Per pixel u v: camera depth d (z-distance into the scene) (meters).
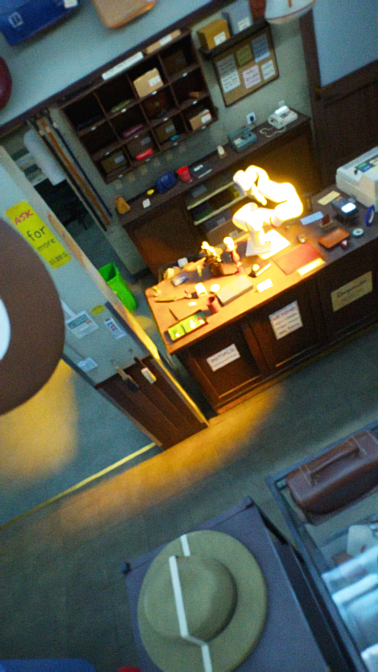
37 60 1.211
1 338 0.487
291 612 0.880
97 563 2.620
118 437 3.199
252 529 1.017
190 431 2.899
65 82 1.270
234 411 2.942
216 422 2.942
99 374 2.194
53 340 0.508
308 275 2.280
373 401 2.593
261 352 2.666
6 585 2.768
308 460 1.014
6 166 1.418
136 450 3.056
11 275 0.454
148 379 2.262
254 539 1.001
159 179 3.557
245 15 2.983
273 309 2.421
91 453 3.202
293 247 2.475
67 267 1.701
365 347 2.860
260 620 0.861
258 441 2.723
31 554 2.844
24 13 1.043
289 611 0.882
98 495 2.937
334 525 2.238
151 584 0.887
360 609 1.788
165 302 2.616
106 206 3.748
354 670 1.447
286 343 2.694
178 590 0.852
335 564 1.928
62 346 0.516
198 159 3.796
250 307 2.296
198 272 2.681
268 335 2.572
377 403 2.575
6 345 0.493
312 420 2.672
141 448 3.050
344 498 0.904
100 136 3.371
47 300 0.483
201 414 2.893
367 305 2.719
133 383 2.252
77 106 3.171
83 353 2.053
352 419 2.572
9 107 1.264
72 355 2.037
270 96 3.635
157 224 3.665
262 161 3.604
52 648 2.399
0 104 1.147
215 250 2.494
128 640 2.271
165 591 0.872
